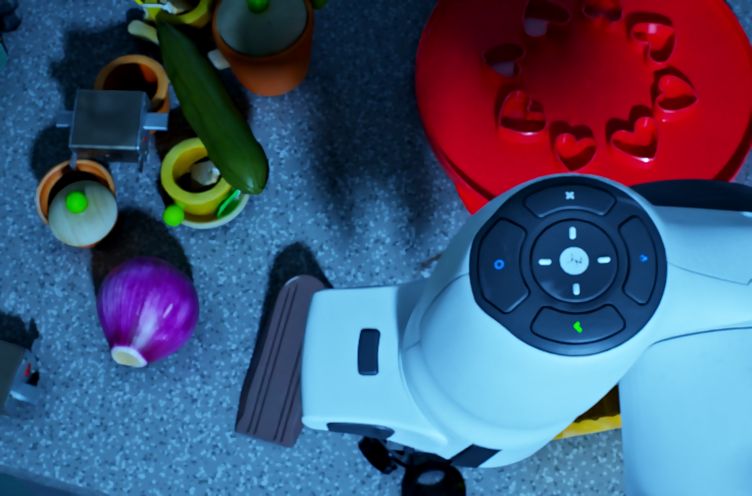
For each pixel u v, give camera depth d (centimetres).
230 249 96.1
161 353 90.1
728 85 99.8
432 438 59.9
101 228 91.4
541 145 98.2
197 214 95.9
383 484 89.1
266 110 100.5
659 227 48.8
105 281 90.5
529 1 101.7
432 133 98.9
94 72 102.4
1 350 90.5
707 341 51.7
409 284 62.1
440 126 99.1
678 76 100.2
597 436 89.8
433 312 52.5
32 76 102.5
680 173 97.0
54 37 103.8
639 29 101.2
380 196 97.4
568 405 51.5
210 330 93.8
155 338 89.1
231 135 91.4
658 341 53.3
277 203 97.4
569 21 101.0
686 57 100.8
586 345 47.3
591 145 97.5
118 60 98.2
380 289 62.2
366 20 103.3
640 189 55.2
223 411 91.4
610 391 90.2
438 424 58.9
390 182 97.8
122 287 89.0
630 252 48.0
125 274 89.5
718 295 50.2
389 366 60.8
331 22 103.3
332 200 97.4
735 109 98.9
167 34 97.2
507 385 50.2
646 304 47.6
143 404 91.8
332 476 89.4
